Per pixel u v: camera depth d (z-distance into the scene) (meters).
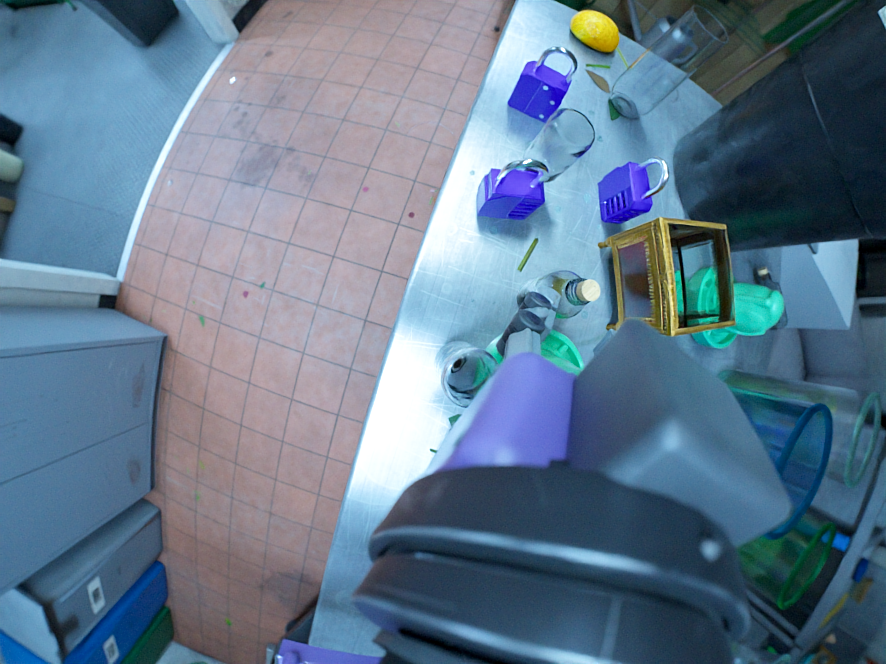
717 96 1.214
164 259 1.005
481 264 0.282
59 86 0.825
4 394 0.331
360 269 1.106
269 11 1.004
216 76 0.995
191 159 1.004
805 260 0.388
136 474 0.870
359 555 0.275
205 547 1.037
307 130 1.065
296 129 1.059
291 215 1.071
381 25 1.079
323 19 1.044
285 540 1.087
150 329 0.976
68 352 0.527
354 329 1.109
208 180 1.020
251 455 1.069
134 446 0.860
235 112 1.020
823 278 0.377
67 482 0.516
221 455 1.052
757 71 0.899
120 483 0.770
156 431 1.010
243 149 1.034
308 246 1.082
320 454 1.102
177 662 0.877
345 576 0.273
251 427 1.068
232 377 1.056
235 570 1.056
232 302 1.051
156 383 0.985
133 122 0.942
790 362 0.802
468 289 0.281
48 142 0.847
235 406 1.059
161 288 1.007
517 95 0.260
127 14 0.685
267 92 1.034
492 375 0.070
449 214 0.278
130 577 0.725
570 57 0.195
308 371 1.092
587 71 0.291
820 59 0.094
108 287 0.908
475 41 1.132
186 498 1.028
